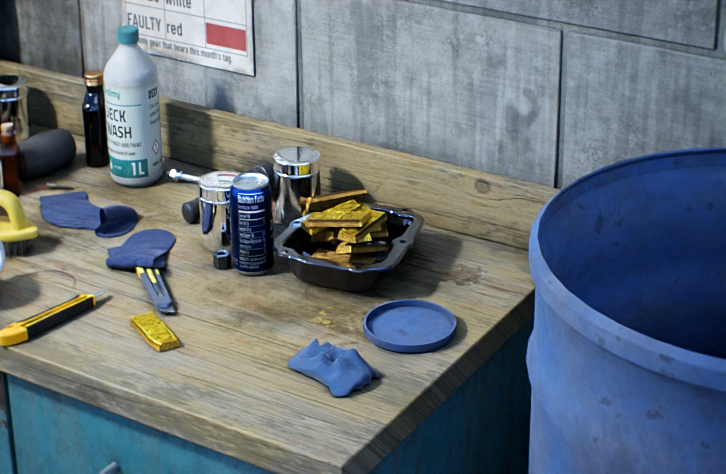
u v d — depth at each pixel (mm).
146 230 2308
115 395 1923
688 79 2078
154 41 2563
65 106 2651
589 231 1917
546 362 1705
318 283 2140
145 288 2148
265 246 2165
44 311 2056
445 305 2095
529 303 2130
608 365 1584
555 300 1634
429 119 2326
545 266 1676
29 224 2248
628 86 2130
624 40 2116
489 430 2146
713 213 1993
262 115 2496
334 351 1930
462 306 2092
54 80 2645
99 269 2201
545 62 2188
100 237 2295
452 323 2042
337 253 2145
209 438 1857
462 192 2268
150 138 2430
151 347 2001
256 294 2129
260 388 1908
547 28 2171
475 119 2282
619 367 1571
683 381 1511
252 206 2135
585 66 2156
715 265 2025
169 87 2584
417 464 1969
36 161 2460
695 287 2030
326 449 1786
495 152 2282
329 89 2408
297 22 2405
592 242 1928
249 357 1976
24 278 2178
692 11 2044
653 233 1984
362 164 2350
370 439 1805
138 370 1949
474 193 2257
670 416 1543
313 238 2201
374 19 2321
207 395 1894
